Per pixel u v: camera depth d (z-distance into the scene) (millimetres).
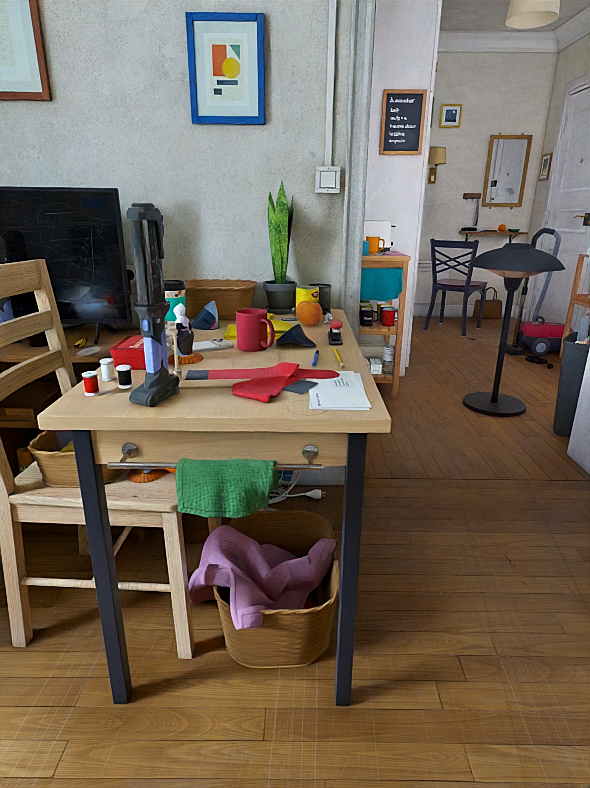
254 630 1196
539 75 4762
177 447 940
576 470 2239
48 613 1419
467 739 1093
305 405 927
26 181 1712
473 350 4179
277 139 1665
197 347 1279
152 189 1719
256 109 1623
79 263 1629
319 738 1091
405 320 3361
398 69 2866
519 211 5174
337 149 1674
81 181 1711
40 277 1349
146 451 944
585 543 1744
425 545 1723
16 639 1302
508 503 1978
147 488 1189
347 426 875
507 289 2730
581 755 1065
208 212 1743
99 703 1164
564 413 2529
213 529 1606
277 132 1657
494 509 1937
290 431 879
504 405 2915
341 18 1550
